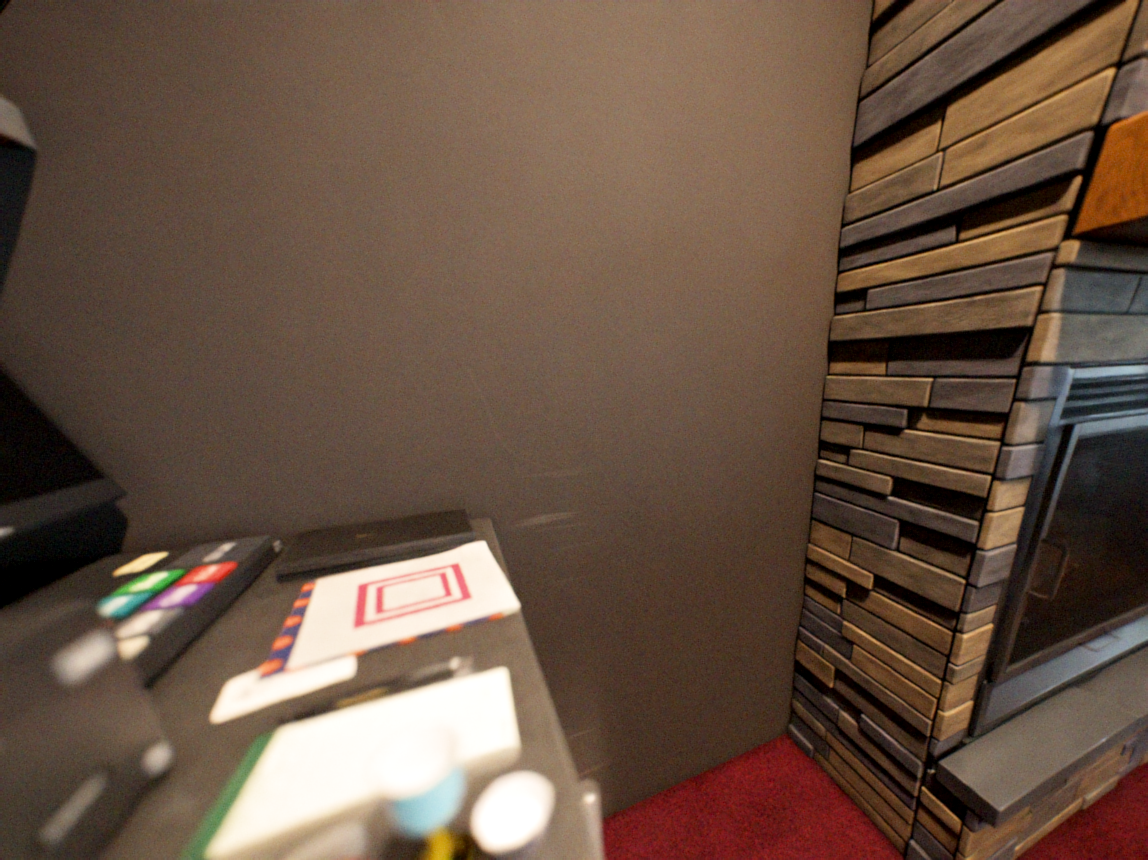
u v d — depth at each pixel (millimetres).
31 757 234
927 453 868
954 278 779
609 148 727
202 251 567
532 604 902
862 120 893
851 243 946
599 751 1100
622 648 1038
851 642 1127
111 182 529
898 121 832
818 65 845
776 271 931
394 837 263
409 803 209
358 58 580
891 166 859
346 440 681
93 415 570
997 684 967
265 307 602
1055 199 657
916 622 951
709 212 830
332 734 326
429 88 614
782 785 1263
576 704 1026
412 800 208
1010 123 688
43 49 492
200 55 531
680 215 808
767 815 1181
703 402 944
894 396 909
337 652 422
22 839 227
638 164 753
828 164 913
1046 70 655
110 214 534
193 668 415
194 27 525
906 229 842
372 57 585
